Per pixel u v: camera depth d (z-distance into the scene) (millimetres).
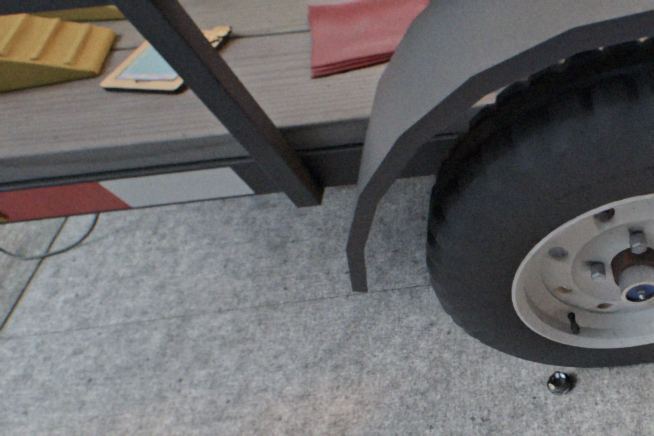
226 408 753
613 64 328
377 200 329
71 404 764
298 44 538
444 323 822
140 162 477
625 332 676
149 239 945
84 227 967
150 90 493
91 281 894
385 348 800
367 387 764
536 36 249
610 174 356
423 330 816
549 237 422
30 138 464
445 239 411
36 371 797
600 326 669
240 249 924
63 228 971
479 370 774
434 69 291
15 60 484
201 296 868
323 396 758
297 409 748
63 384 783
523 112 338
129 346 817
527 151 337
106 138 461
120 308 859
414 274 879
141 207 522
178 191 509
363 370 780
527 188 360
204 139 464
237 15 576
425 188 996
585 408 734
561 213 392
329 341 811
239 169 494
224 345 813
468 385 760
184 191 510
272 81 502
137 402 763
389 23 546
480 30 276
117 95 497
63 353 814
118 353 811
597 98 321
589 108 322
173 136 459
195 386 774
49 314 857
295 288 871
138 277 895
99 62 521
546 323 598
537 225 401
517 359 782
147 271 902
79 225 970
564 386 737
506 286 484
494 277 463
